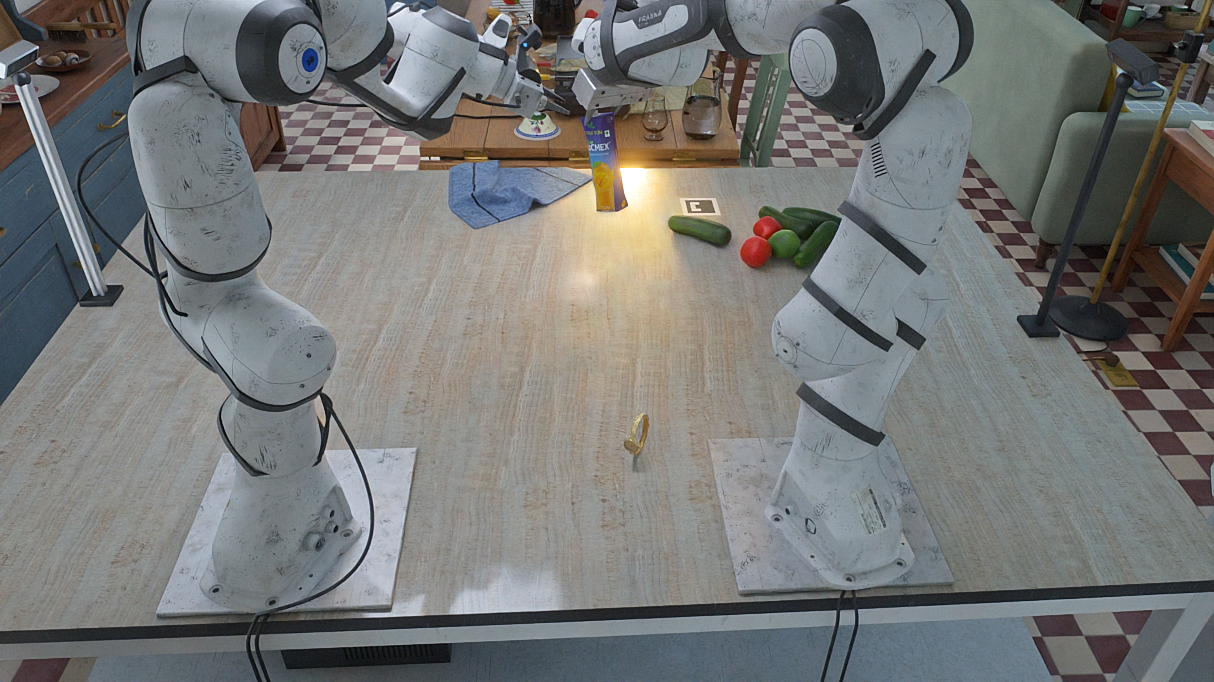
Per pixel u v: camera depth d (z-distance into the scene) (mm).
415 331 1658
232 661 1725
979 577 1231
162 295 1064
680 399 1521
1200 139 2898
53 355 1573
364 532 1257
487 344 1632
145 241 992
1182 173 2935
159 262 1828
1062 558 1261
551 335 1659
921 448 1438
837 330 1036
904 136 924
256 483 1148
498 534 1272
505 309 1723
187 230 926
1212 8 5477
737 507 1313
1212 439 2671
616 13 1196
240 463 1134
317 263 1840
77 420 1439
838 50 891
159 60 908
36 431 1416
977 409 1519
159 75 890
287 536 1149
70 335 1621
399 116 1225
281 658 1733
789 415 1495
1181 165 2940
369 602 1162
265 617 1123
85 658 1984
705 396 1529
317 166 3992
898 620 1254
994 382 1580
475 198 2045
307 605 1155
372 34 1073
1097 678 2009
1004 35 3577
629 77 1234
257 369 989
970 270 1883
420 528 1277
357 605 1158
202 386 1516
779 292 1796
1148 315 3200
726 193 2138
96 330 1636
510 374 1563
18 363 2098
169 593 1164
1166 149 3004
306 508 1171
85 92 2357
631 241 1944
